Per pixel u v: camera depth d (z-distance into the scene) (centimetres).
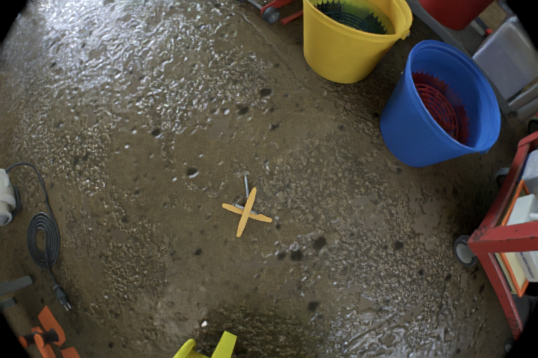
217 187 67.0
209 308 60.0
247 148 69.4
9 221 58.9
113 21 82.4
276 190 66.8
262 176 67.7
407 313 59.1
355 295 60.7
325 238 64.2
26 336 46.6
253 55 76.3
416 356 55.6
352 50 56.0
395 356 56.0
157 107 72.2
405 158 65.0
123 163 68.3
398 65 76.6
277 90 73.2
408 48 78.8
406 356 55.8
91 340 55.8
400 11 54.3
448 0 54.3
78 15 85.8
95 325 57.2
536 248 26.7
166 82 74.4
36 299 57.4
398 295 60.4
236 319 59.4
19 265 59.7
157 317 58.9
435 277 61.2
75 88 74.8
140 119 71.4
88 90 74.4
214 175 67.6
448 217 65.0
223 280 61.7
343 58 60.5
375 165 68.5
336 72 68.2
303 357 56.9
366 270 62.2
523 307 41.2
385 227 64.7
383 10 60.4
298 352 57.2
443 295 59.8
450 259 62.2
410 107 49.5
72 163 68.4
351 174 67.9
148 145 69.5
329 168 68.3
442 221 64.8
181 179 67.3
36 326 54.8
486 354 52.9
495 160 69.3
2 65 82.6
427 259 62.4
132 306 59.3
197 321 59.1
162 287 60.9
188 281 61.5
